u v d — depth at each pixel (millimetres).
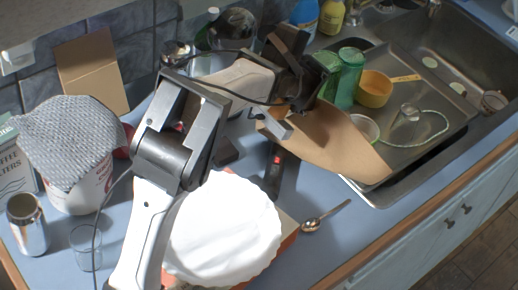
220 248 1009
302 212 1154
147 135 722
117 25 1184
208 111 706
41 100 1178
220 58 1151
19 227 930
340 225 1145
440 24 1795
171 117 731
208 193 1079
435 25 1804
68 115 1011
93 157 965
